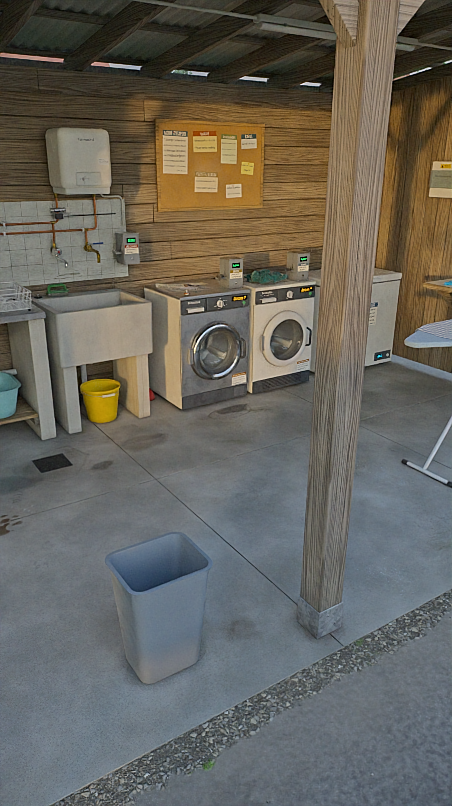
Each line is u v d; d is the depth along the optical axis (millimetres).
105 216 4393
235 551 2924
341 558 2309
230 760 1904
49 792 1798
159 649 2121
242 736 1984
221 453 3915
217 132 4659
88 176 3938
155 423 4362
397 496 3420
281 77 4928
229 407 4658
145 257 4676
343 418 2061
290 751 1934
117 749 1932
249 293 4560
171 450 3952
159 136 4420
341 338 1937
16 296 4055
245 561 2851
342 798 1792
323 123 5180
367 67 1657
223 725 2023
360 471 3696
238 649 2333
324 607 2350
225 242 5024
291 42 3943
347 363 1986
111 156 4290
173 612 2087
